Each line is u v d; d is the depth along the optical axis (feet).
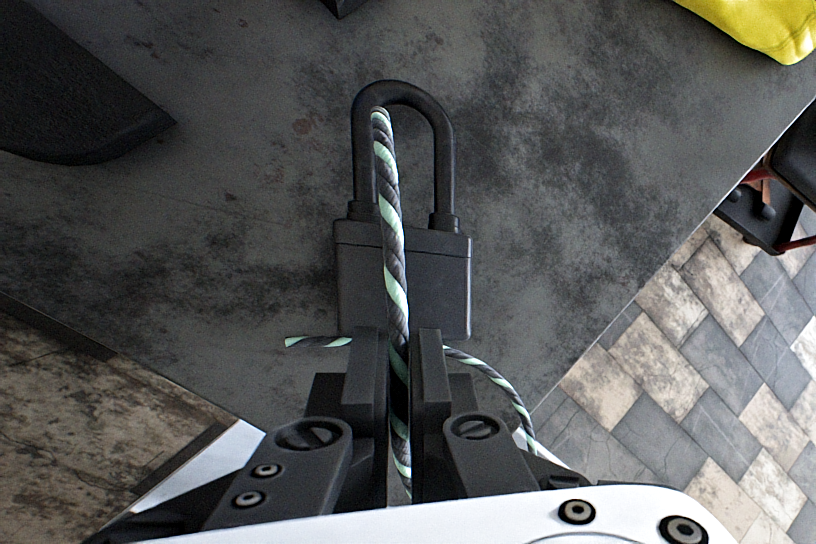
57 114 0.526
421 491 0.358
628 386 4.182
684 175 0.967
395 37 0.696
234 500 0.231
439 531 0.211
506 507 0.236
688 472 4.626
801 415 5.345
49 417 2.516
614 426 4.156
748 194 4.266
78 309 0.576
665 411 4.410
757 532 5.202
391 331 0.391
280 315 0.663
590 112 0.853
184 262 0.612
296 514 0.232
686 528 0.250
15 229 0.550
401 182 0.718
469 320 0.719
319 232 0.675
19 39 0.512
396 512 0.219
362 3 0.666
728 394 4.771
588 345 0.903
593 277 0.893
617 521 0.244
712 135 0.990
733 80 1.001
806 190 3.207
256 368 0.657
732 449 4.881
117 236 0.584
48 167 0.556
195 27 0.599
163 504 0.243
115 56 0.572
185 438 2.757
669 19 0.911
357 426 0.310
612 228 0.901
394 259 0.385
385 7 0.687
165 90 0.591
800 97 1.101
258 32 0.625
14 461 2.484
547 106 0.814
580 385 3.950
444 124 0.685
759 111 1.045
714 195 1.010
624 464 4.251
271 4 0.629
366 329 0.390
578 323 0.888
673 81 0.930
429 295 0.679
